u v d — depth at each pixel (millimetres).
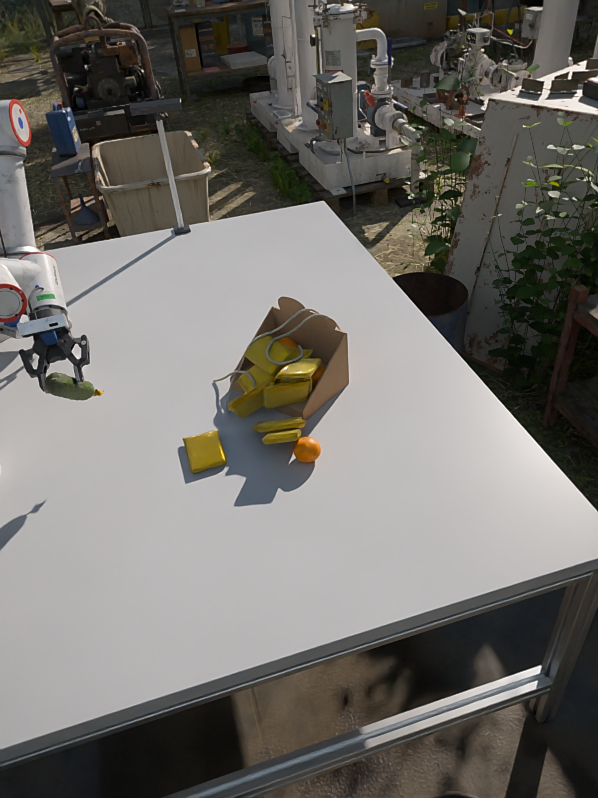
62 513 1273
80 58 4671
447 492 1244
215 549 1173
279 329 1506
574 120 2233
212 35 6746
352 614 1047
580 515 1177
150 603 1092
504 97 2434
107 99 4775
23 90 7883
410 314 1778
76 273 2135
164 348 1729
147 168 4224
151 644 1031
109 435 1454
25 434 1479
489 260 2602
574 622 1254
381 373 1569
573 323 2085
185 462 1365
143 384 1603
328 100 3757
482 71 5254
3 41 10423
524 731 1537
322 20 3896
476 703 1387
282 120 4974
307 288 1941
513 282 2547
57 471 1371
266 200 4429
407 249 3665
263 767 1315
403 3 8449
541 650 1694
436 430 1389
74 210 4026
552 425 2379
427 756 1508
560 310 2338
